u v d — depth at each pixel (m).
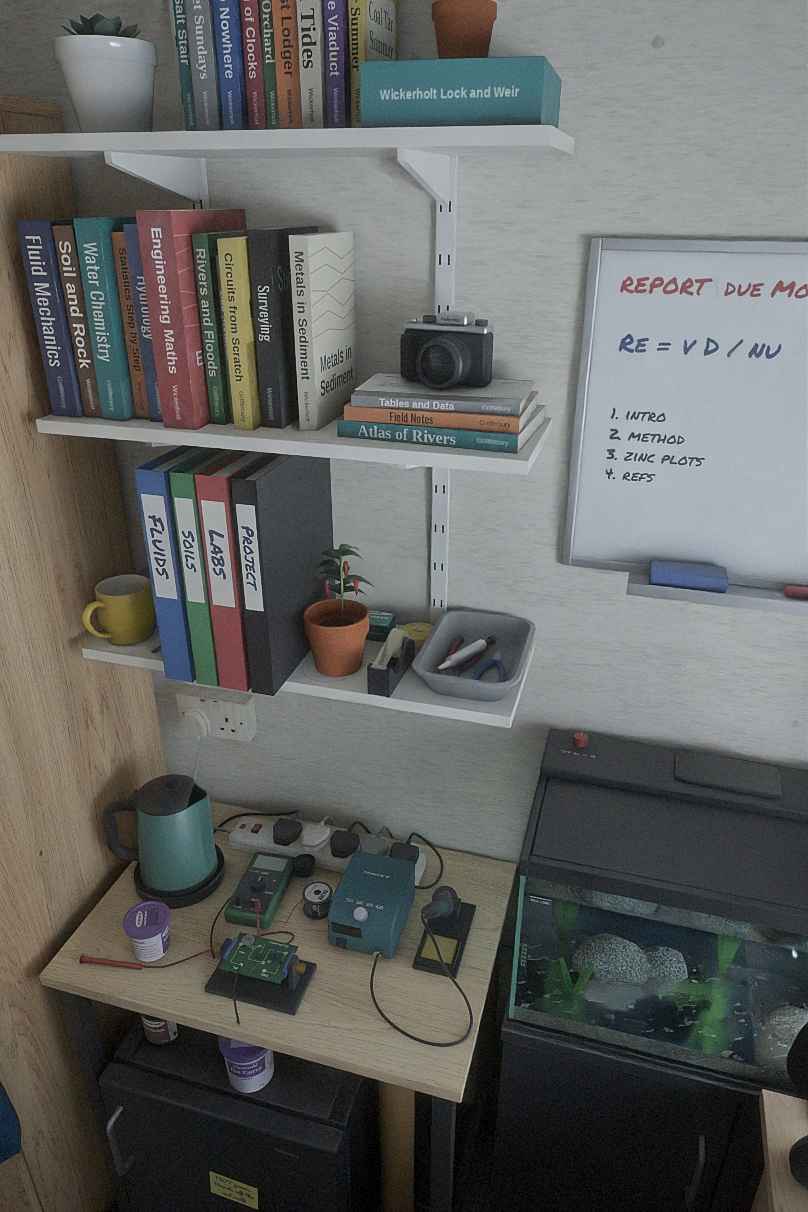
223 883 1.462
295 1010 1.224
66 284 1.061
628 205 1.022
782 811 1.175
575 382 1.131
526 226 1.064
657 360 1.080
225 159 1.133
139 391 1.115
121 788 1.509
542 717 1.378
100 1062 1.410
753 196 0.982
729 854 1.111
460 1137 1.790
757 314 1.025
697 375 1.074
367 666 1.151
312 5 0.871
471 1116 1.687
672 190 1.002
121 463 1.394
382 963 1.311
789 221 0.982
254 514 1.045
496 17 0.881
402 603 1.359
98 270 1.033
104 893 1.498
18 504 1.166
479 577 1.299
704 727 1.302
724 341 1.048
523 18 0.969
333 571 1.199
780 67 0.922
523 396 1.018
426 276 1.125
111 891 1.444
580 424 1.138
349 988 1.269
